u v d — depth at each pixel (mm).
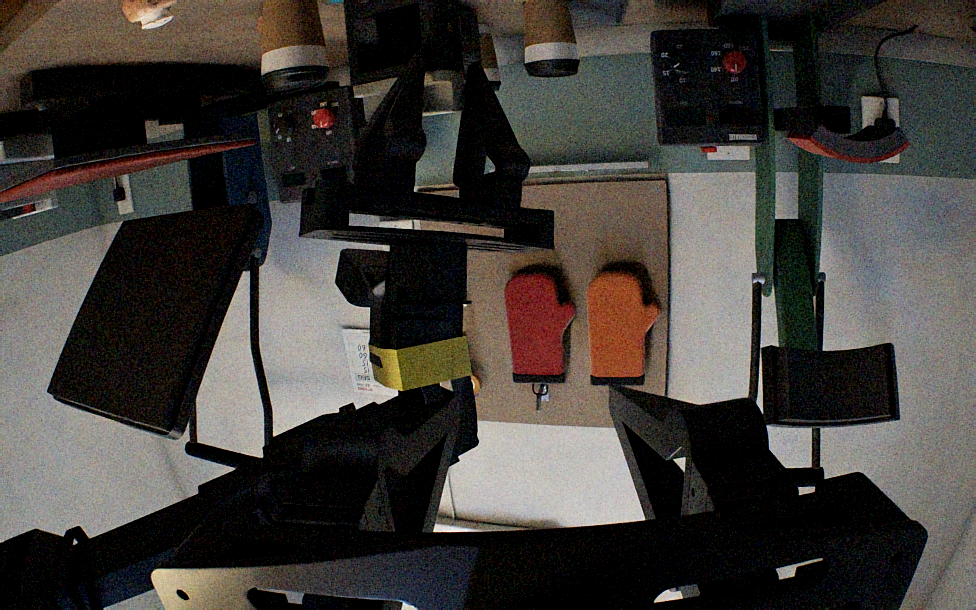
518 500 1161
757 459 103
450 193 970
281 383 1263
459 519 1232
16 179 478
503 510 1183
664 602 98
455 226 987
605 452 1060
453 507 1214
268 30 406
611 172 893
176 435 620
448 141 958
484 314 1024
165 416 605
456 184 330
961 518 851
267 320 1214
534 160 925
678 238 893
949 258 741
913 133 706
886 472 888
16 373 1028
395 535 93
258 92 841
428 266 280
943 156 696
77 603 180
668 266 912
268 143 1069
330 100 735
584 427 1056
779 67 754
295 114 758
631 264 915
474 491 1189
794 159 792
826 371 479
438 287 284
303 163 779
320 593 75
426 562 72
